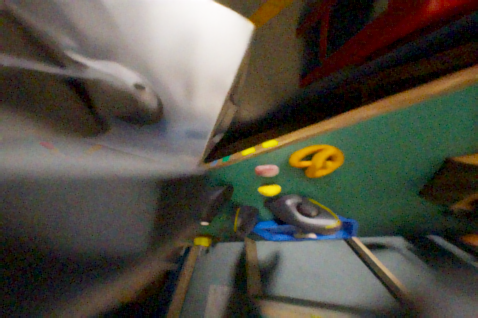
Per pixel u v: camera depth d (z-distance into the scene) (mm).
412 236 372
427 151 143
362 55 338
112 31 115
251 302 321
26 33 67
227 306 412
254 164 179
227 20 105
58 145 1058
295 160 152
